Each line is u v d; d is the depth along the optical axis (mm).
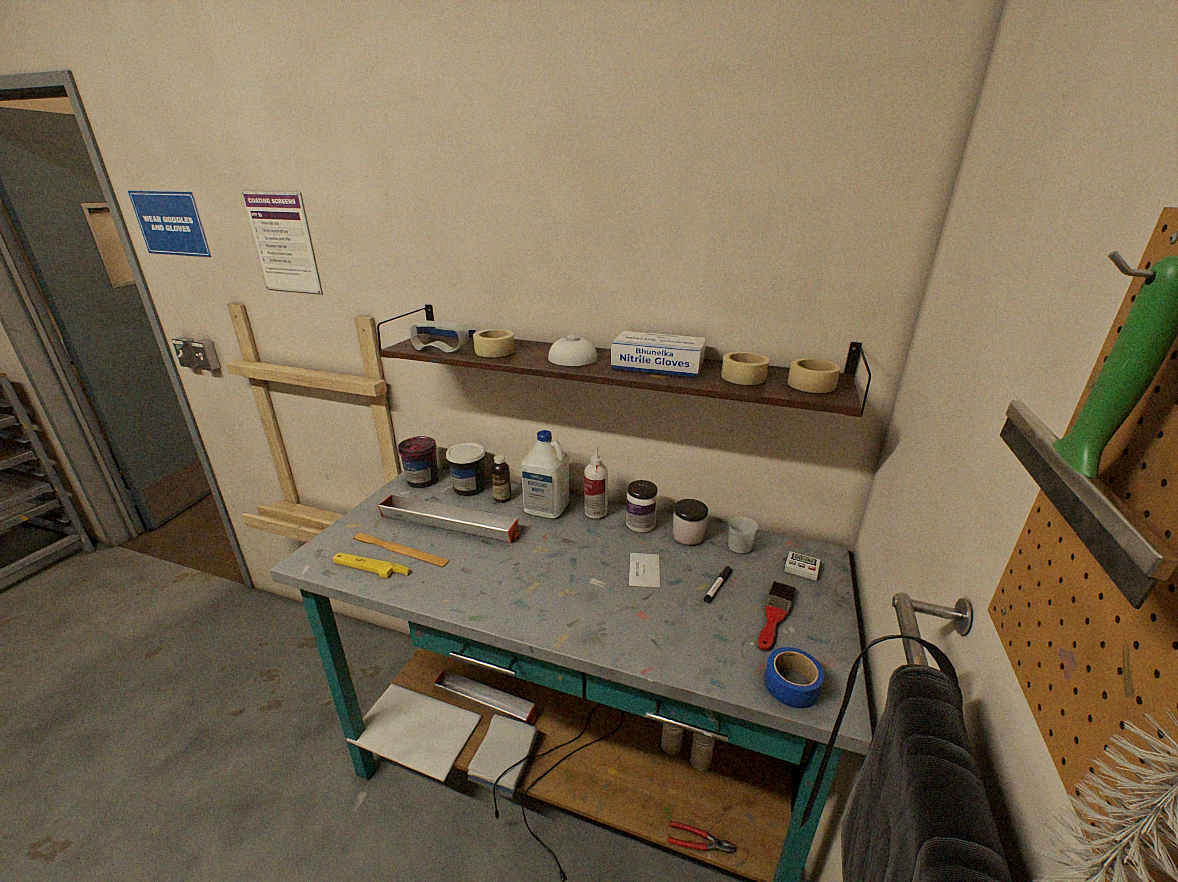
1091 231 555
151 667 2171
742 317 1316
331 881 1516
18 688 2078
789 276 1243
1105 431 377
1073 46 659
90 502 2753
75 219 2500
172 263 1874
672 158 1221
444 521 1492
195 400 2147
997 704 592
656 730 1722
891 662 989
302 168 1546
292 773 1789
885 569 1128
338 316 1729
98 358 2646
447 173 1410
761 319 1303
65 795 1721
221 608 2469
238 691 2072
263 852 1580
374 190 1500
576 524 1541
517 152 1328
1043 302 632
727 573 1335
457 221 1457
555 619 1209
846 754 1207
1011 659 527
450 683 1872
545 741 1687
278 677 2131
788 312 1276
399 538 1477
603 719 1756
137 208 1817
